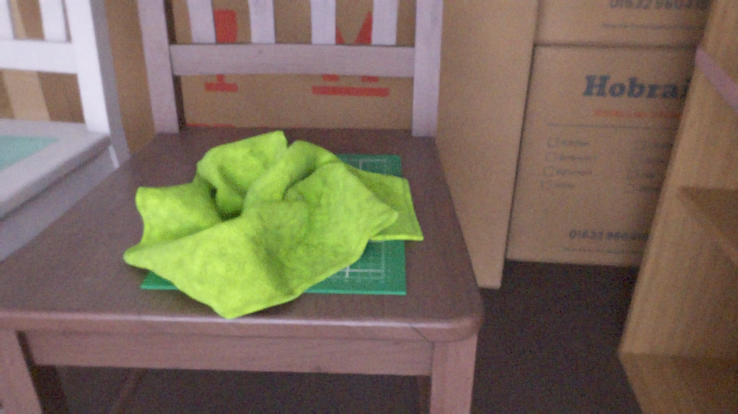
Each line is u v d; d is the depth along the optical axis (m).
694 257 0.926
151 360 0.480
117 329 0.438
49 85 1.260
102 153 0.803
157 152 0.733
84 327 0.438
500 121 1.061
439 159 0.716
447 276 0.478
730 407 0.913
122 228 0.552
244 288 0.424
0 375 0.482
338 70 0.778
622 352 1.029
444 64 1.024
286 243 0.490
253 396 0.956
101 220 0.567
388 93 1.060
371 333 0.430
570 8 1.077
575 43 1.103
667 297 0.967
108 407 0.934
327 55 0.770
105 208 0.590
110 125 0.804
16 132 0.802
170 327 0.435
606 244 1.298
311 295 0.454
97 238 0.535
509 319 1.142
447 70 1.028
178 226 0.502
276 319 0.429
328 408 0.933
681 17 1.060
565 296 1.213
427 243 0.527
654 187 1.223
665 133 1.165
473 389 0.971
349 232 0.511
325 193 0.564
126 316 0.433
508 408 0.934
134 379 0.708
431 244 0.526
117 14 1.044
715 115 0.816
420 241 0.530
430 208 0.591
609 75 1.122
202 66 0.775
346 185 0.554
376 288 0.458
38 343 0.476
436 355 0.454
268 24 0.764
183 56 0.767
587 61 1.114
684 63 1.098
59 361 0.484
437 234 0.542
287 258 0.482
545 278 1.274
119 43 1.070
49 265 0.493
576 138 1.189
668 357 1.017
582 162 1.212
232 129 0.814
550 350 1.060
